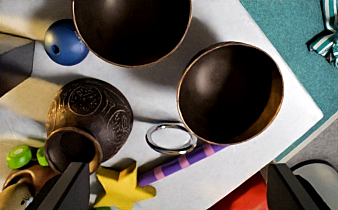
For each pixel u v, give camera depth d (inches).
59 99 11.46
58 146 10.21
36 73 12.65
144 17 11.94
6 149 12.78
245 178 13.93
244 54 11.89
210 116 11.64
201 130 10.52
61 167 9.91
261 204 13.07
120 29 11.59
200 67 12.11
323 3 33.65
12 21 12.38
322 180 31.90
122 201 12.56
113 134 11.06
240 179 13.91
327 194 29.71
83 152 10.49
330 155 36.27
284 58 34.28
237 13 13.21
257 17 33.61
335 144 36.20
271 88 11.00
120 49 10.71
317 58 34.69
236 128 11.00
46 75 12.69
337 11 33.01
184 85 11.26
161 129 13.33
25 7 12.39
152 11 11.94
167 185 13.59
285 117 13.83
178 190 13.67
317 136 35.82
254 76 12.03
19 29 12.44
